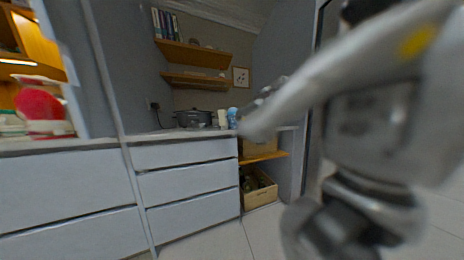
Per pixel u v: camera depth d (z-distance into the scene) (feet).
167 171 1.265
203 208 1.525
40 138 0.926
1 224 0.883
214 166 1.468
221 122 1.421
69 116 1.207
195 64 2.742
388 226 0.438
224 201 1.632
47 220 0.976
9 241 0.916
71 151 0.988
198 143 1.335
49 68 1.461
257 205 2.172
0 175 0.836
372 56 0.258
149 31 1.800
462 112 0.263
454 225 1.744
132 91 1.242
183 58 2.468
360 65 0.275
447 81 0.267
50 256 1.028
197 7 2.533
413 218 0.414
